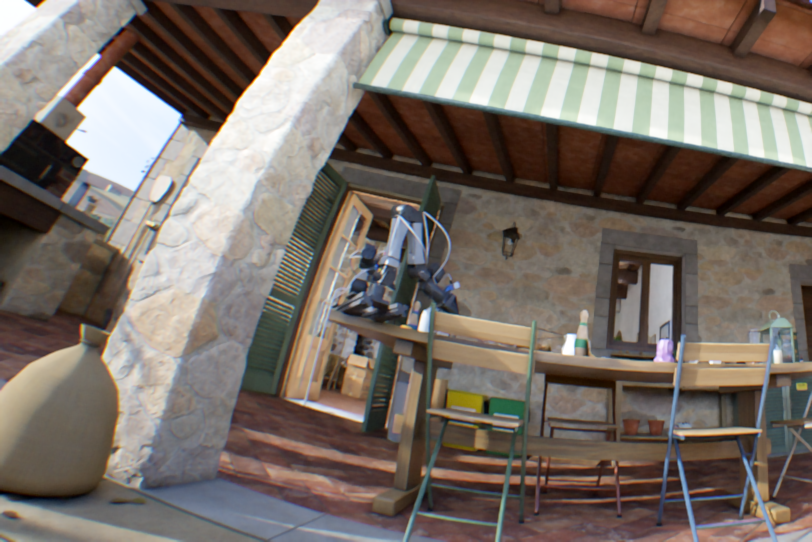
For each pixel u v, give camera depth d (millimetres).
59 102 1250
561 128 3496
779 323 1933
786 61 2477
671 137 1990
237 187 977
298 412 2203
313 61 1351
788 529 1281
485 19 1905
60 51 863
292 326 2841
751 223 5365
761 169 4076
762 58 2385
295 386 2754
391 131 3734
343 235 3816
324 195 3741
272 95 1202
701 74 2272
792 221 5509
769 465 2955
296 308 2931
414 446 1284
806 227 5614
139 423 481
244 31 2045
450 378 3297
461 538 955
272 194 1112
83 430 311
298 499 806
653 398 3832
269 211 1095
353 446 1798
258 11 1637
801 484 2110
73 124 1390
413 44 1817
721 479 2452
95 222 1532
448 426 1419
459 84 1769
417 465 1297
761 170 4109
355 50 1556
